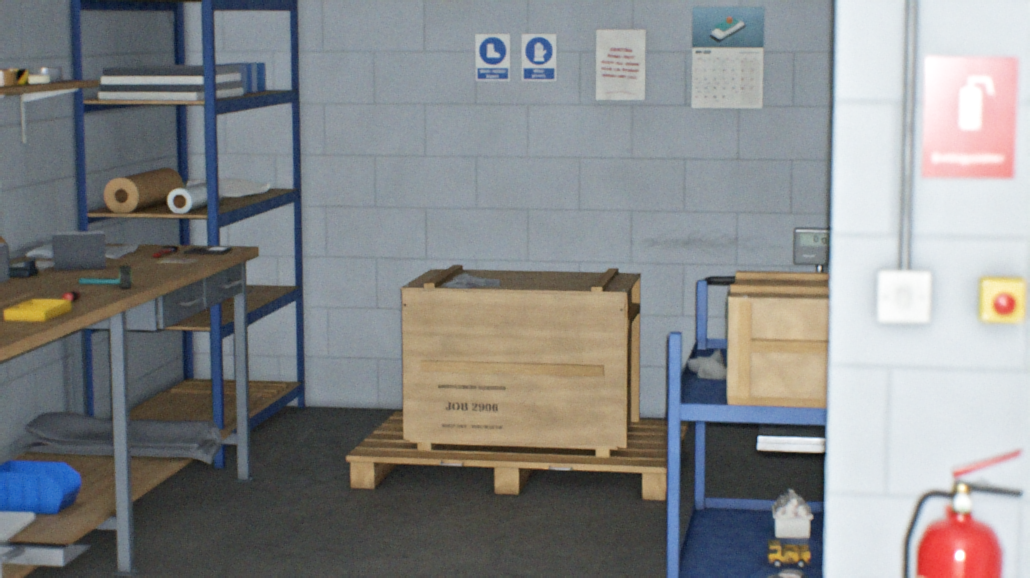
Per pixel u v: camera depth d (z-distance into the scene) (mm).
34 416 6817
